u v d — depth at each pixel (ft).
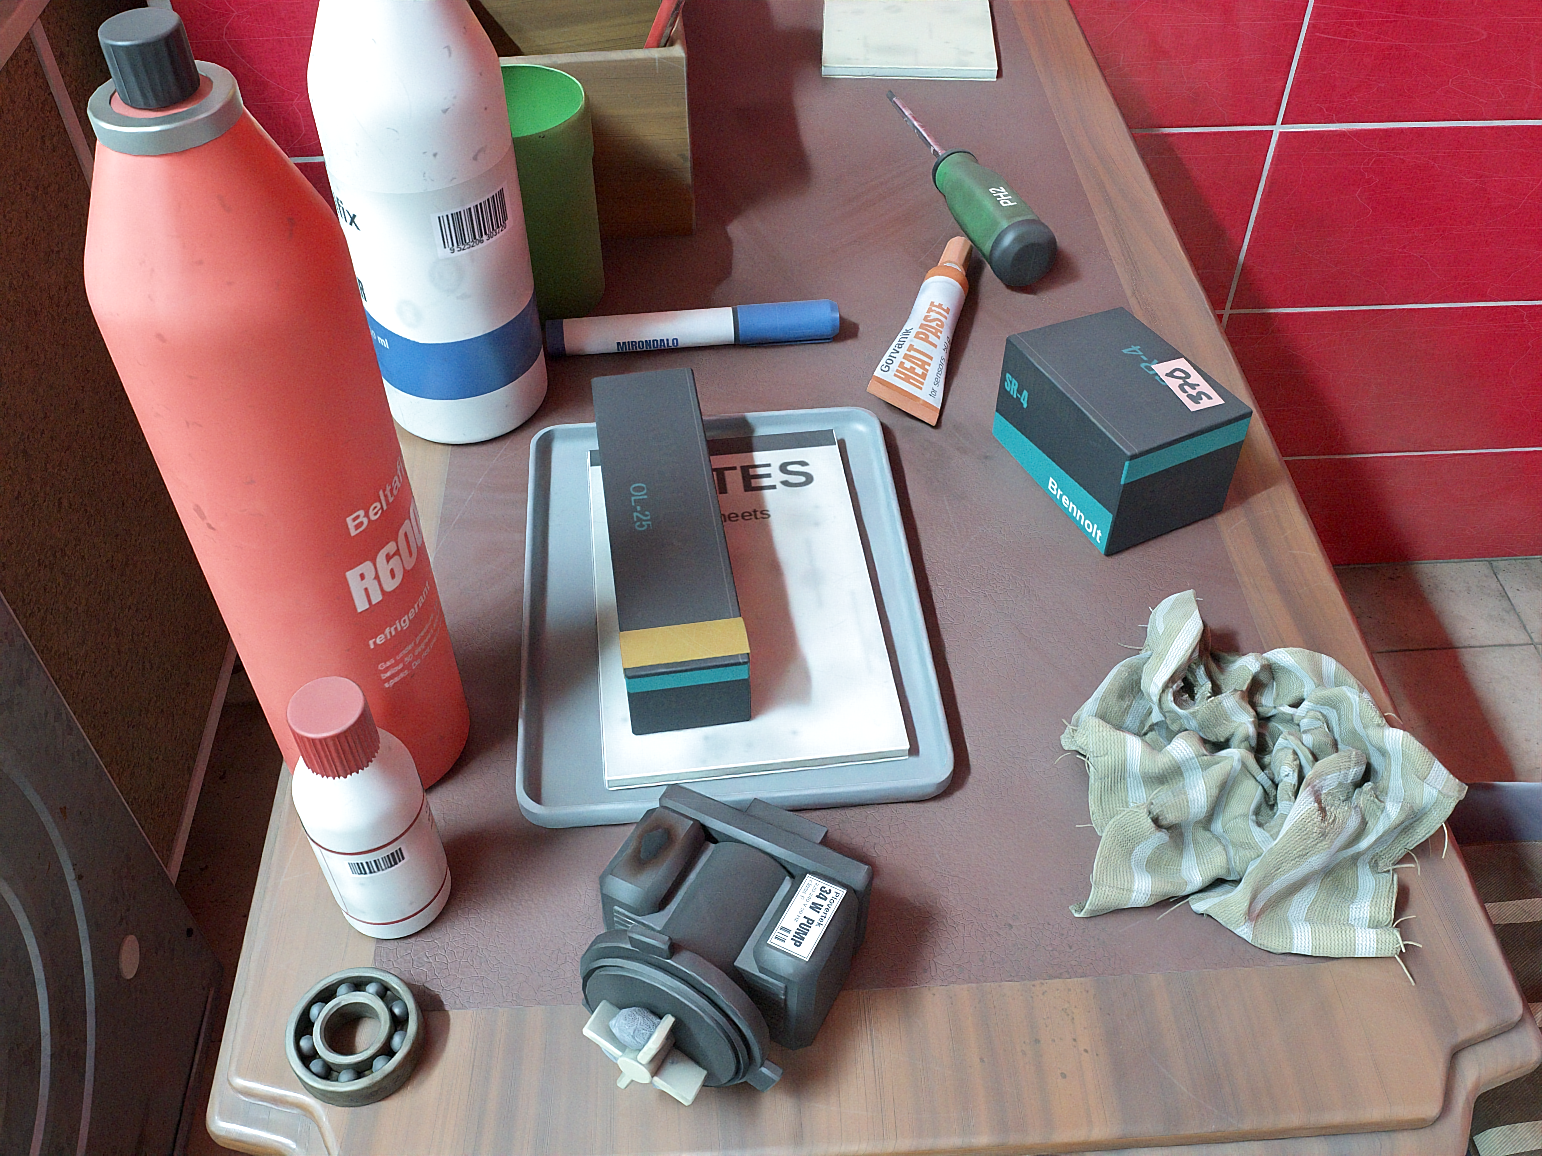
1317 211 4.329
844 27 2.843
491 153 1.721
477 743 1.635
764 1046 1.257
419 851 1.384
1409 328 4.683
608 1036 1.257
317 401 1.183
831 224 2.385
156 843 4.045
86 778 3.396
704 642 1.543
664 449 1.767
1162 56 3.930
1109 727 1.513
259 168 1.082
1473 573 5.501
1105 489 1.772
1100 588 1.796
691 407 1.823
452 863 1.523
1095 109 2.657
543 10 2.360
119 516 3.893
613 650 1.684
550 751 1.614
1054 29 2.892
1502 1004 1.397
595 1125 1.324
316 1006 1.374
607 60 2.125
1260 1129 1.320
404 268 1.769
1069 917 1.471
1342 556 5.494
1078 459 1.807
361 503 1.284
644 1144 1.311
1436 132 4.144
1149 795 1.537
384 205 1.704
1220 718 1.538
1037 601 1.782
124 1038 3.531
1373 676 1.693
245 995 1.421
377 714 1.461
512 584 1.810
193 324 1.086
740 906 1.322
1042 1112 1.328
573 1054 1.373
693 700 1.562
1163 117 4.069
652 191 2.296
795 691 1.639
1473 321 4.674
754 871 1.349
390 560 1.353
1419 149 4.183
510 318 1.885
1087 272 2.282
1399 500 5.281
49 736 3.218
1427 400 4.921
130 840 3.632
